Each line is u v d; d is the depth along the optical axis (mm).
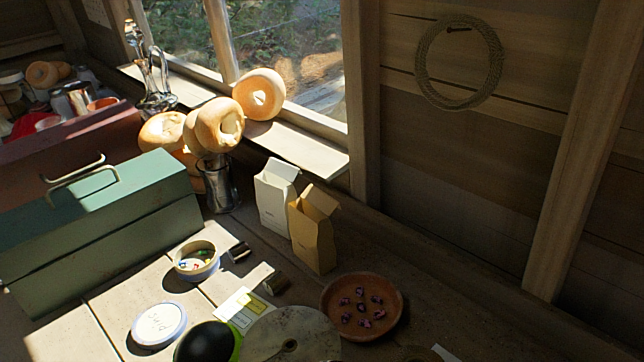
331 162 721
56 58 1632
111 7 1173
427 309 597
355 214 718
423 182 641
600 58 362
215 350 478
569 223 453
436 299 610
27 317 645
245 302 630
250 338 456
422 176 637
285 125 847
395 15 542
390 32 560
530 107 467
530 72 450
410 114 600
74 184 693
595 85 375
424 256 633
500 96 487
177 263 702
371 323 580
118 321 625
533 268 515
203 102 976
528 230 542
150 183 677
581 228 476
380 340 563
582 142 405
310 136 801
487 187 559
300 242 658
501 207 556
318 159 732
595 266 496
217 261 694
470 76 503
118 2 1181
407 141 628
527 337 549
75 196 664
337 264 681
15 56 1541
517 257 575
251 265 695
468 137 545
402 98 597
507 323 568
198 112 750
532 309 525
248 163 937
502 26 449
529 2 418
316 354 433
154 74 1161
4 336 620
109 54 1499
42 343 604
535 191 510
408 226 715
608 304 506
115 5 1178
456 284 609
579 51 407
